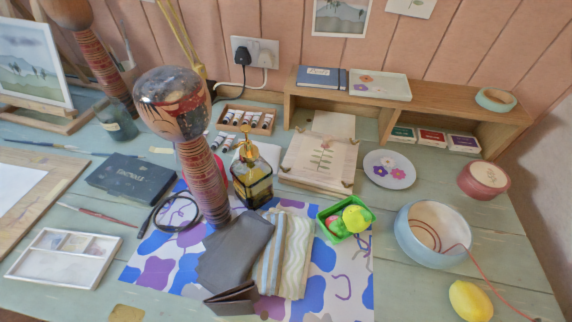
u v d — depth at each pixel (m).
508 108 0.588
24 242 0.521
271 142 0.734
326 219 0.524
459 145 0.716
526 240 0.547
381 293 0.470
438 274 0.495
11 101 0.727
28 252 0.497
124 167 0.629
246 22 0.696
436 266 0.452
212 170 0.406
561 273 0.605
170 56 0.832
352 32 0.654
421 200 0.509
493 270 0.503
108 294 0.459
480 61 0.647
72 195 0.599
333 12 0.630
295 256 0.488
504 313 0.452
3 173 0.625
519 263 0.513
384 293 0.470
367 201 0.605
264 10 0.663
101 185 0.591
